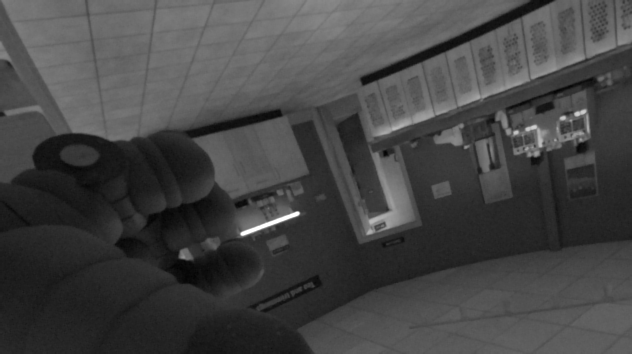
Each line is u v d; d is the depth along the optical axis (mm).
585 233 6093
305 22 2820
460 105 5004
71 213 59
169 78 3008
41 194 57
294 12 2599
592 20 4008
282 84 4240
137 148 68
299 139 6162
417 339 4959
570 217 6077
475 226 6710
